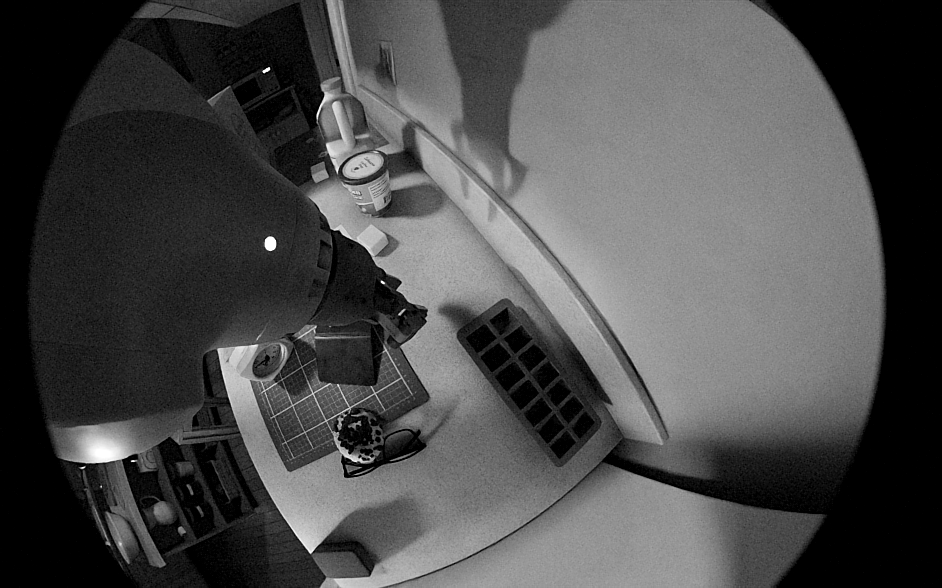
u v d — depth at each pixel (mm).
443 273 403
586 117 154
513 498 275
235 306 65
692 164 97
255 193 64
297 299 98
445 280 399
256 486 838
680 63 53
